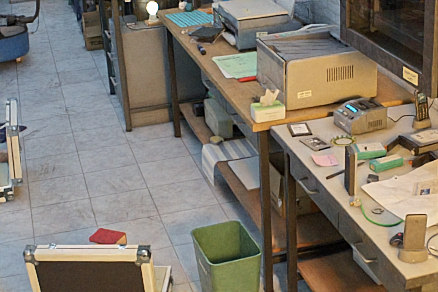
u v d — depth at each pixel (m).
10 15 5.851
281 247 2.997
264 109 2.701
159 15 4.185
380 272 2.033
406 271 1.830
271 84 2.910
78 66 5.865
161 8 4.675
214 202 3.776
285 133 2.619
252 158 3.711
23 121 4.901
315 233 3.076
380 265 2.025
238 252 3.049
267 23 3.450
